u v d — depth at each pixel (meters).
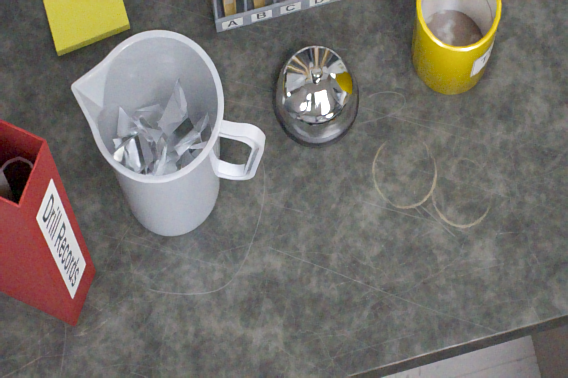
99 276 1.431
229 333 1.414
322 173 1.456
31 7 1.508
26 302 1.418
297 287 1.425
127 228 1.444
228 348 1.410
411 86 1.480
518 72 1.482
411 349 1.408
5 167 1.258
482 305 1.418
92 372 1.405
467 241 1.436
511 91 1.477
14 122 1.475
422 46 1.421
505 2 1.503
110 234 1.442
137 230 1.443
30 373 1.406
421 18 1.394
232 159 1.461
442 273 1.427
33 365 1.408
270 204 1.448
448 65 1.416
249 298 1.423
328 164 1.459
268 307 1.420
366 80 1.482
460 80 1.444
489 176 1.453
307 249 1.436
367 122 1.470
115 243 1.440
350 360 1.405
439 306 1.419
